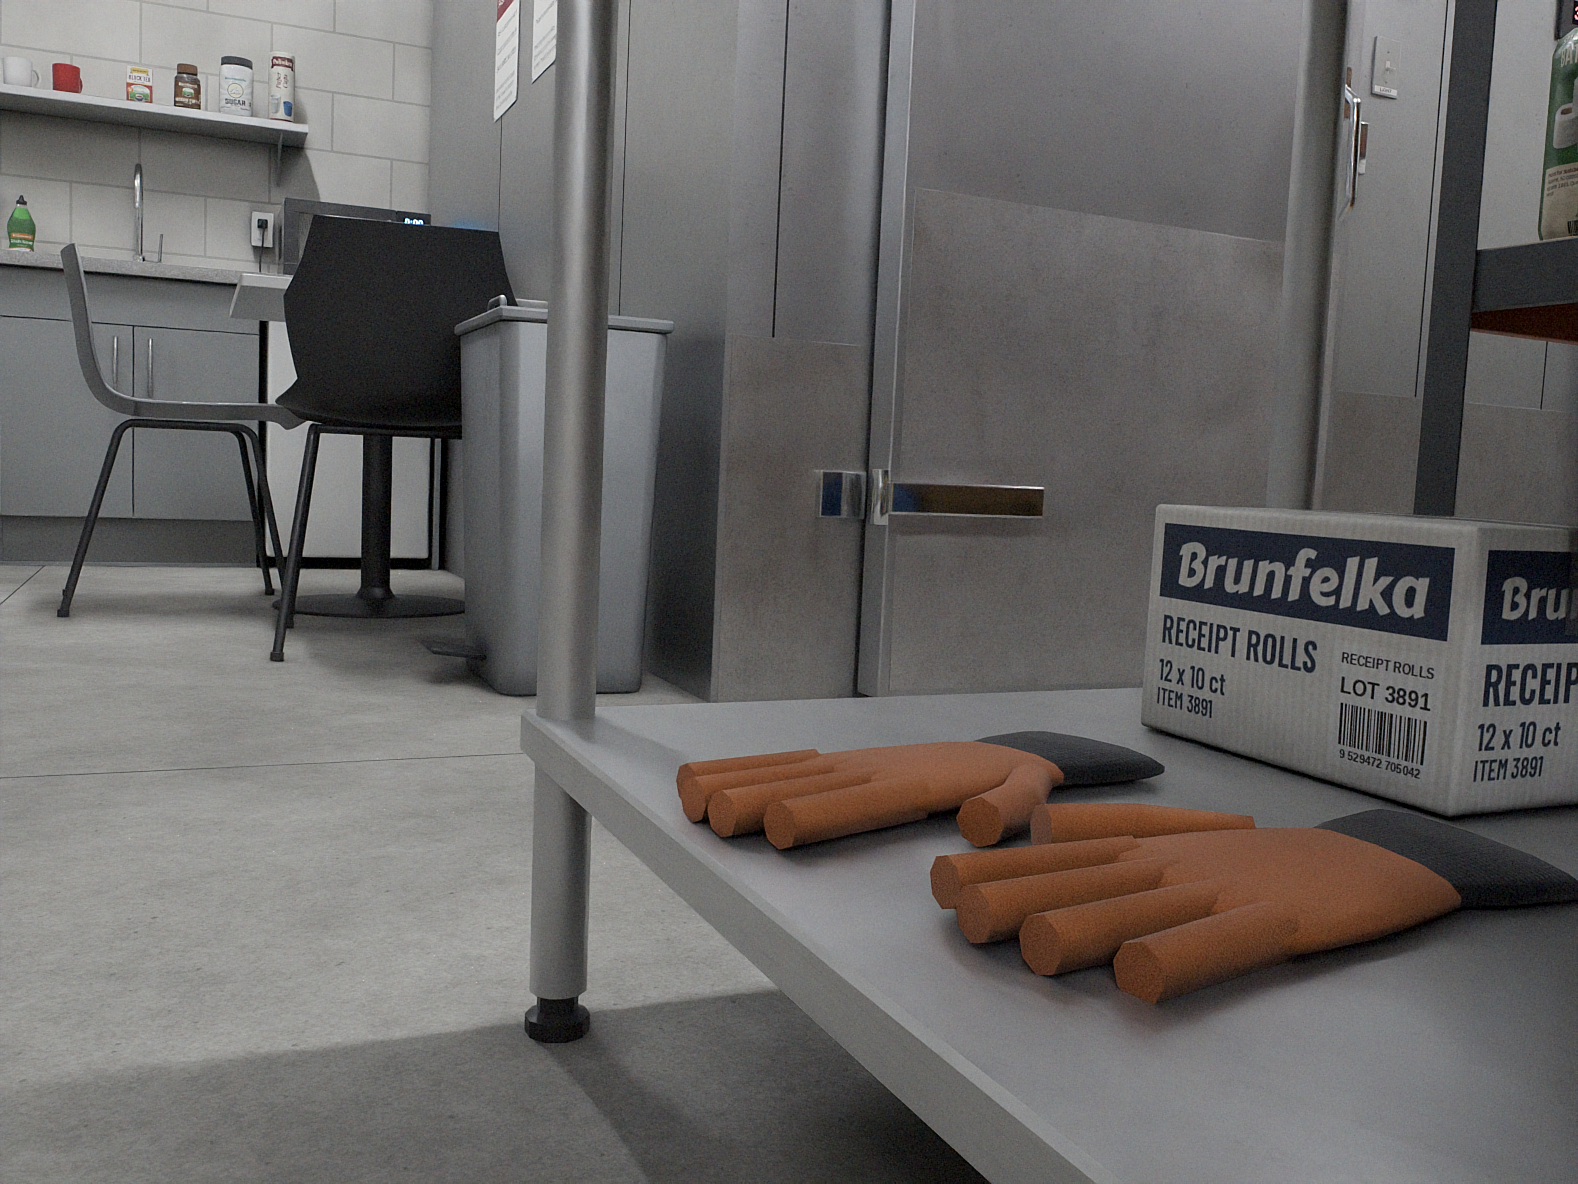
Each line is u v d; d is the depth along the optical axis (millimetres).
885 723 904
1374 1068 394
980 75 2155
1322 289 1100
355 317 2394
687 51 2278
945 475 2204
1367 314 2690
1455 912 546
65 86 4082
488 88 3793
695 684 2233
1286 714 801
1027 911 480
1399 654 727
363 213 4300
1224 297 2413
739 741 824
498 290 2477
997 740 775
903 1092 417
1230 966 453
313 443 2464
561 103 832
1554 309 1171
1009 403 2242
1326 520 776
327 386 2429
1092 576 2352
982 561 2252
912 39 2098
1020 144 2200
